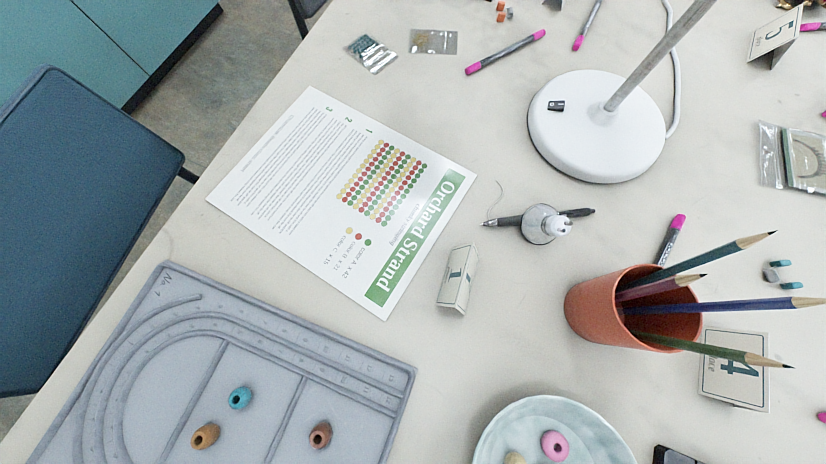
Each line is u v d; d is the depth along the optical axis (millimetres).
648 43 454
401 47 460
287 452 289
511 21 473
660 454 280
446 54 453
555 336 322
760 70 434
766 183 376
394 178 385
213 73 1409
